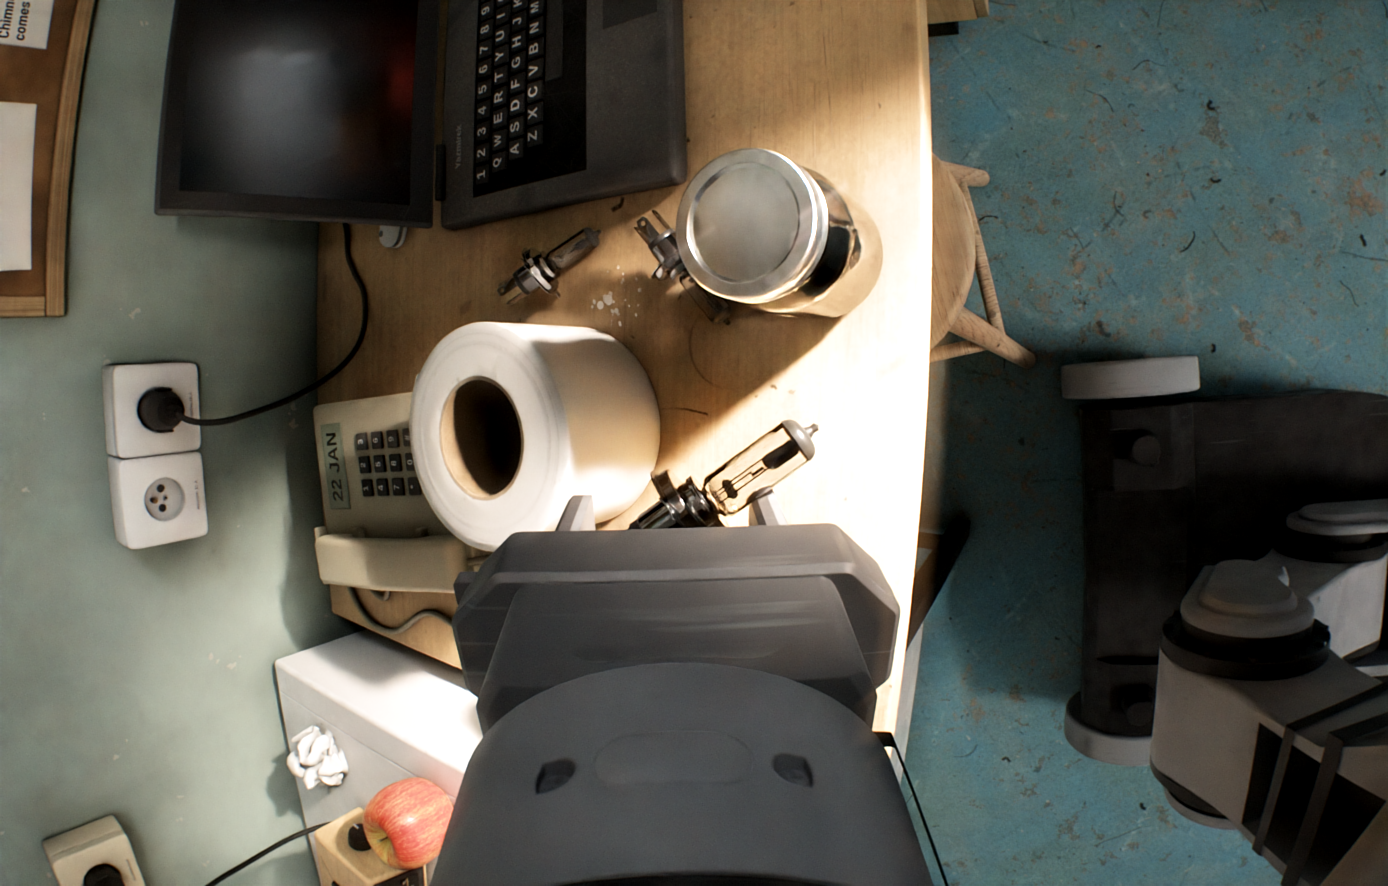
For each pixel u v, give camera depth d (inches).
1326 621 20.29
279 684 26.86
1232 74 31.74
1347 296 29.99
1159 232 35.57
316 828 23.23
